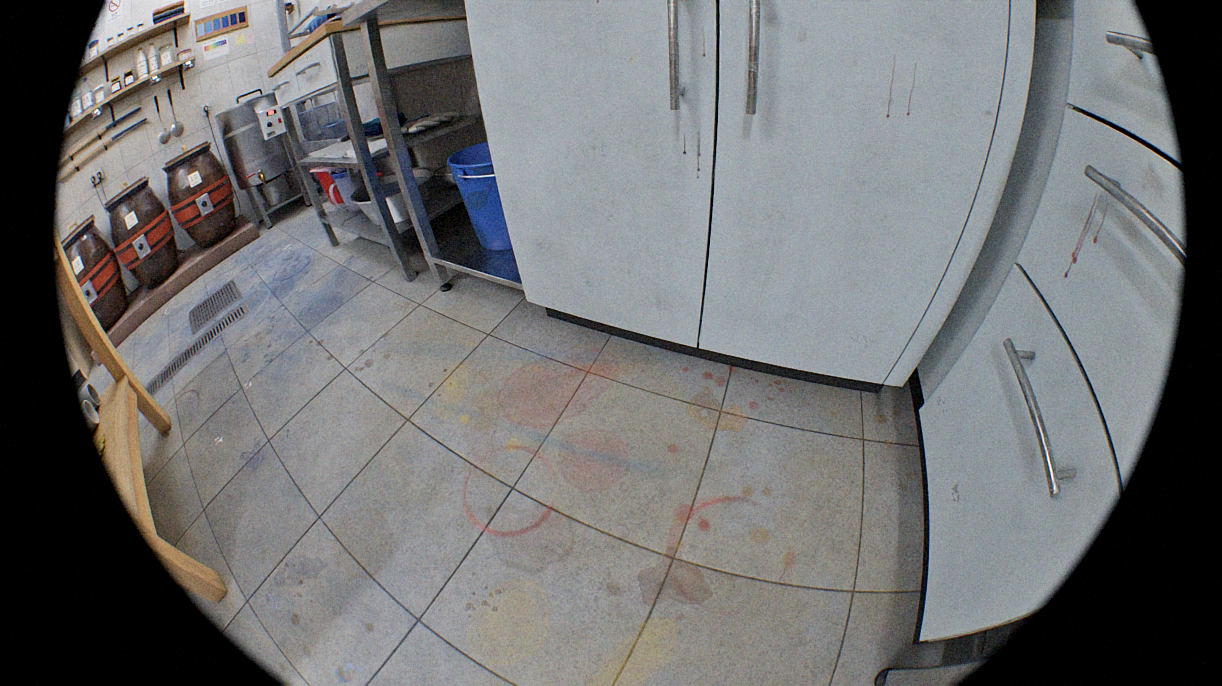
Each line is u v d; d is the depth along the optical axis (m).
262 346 0.775
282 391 0.643
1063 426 0.131
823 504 0.435
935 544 0.241
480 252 0.958
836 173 0.403
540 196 0.631
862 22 0.303
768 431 0.581
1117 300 0.101
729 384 0.690
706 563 0.387
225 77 1.360
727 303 0.577
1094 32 0.097
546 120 0.544
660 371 0.737
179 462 0.333
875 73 0.324
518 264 0.759
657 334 0.687
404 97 1.495
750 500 0.470
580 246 0.652
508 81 0.535
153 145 0.942
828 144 0.390
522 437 0.608
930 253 0.386
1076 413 0.119
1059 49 0.174
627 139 0.504
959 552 0.188
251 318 0.889
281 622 0.166
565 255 0.681
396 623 0.264
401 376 0.732
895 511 0.382
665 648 0.273
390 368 0.753
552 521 0.463
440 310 0.950
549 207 0.635
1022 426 0.194
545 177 0.604
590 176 0.564
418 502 0.470
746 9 0.352
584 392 0.700
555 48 0.474
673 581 0.368
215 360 0.684
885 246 0.415
